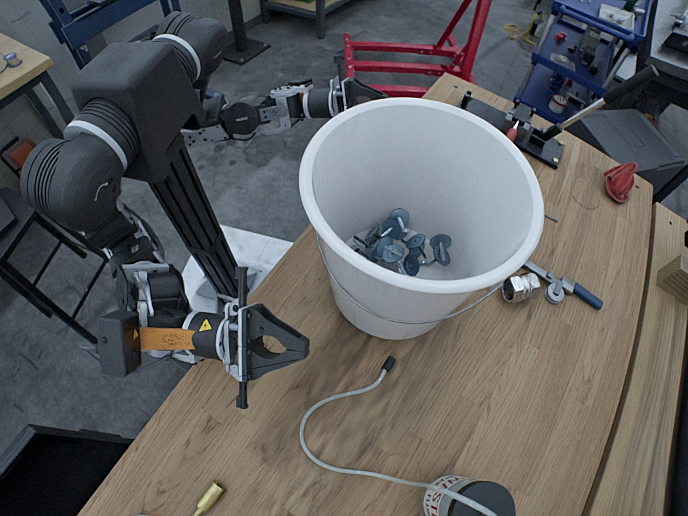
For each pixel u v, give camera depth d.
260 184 1.872
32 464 0.691
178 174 0.567
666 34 1.320
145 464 0.471
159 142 0.451
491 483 0.342
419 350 0.567
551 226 0.685
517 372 0.548
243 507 0.451
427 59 2.482
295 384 0.540
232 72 2.371
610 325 0.583
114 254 0.532
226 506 0.451
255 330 0.412
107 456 0.993
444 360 0.559
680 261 0.618
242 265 1.104
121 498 0.443
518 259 0.344
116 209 0.457
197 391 0.530
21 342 1.427
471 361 0.558
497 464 0.480
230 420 0.511
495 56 2.575
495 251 0.468
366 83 2.302
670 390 0.565
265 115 0.652
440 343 0.572
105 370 0.357
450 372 0.550
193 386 0.533
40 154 0.335
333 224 0.569
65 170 0.330
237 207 1.801
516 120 0.751
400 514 0.450
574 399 0.522
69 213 0.345
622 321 0.586
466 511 0.329
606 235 0.679
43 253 1.665
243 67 2.400
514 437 0.499
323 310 0.597
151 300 0.478
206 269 0.870
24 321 1.479
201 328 0.417
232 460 0.483
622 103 1.450
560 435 0.495
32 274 1.604
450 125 0.469
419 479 0.474
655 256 0.716
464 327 0.585
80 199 0.346
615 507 0.474
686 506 0.387
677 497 0.399
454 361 0.558
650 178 1.251
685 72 1.175
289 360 0.408
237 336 0.442
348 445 0.498
